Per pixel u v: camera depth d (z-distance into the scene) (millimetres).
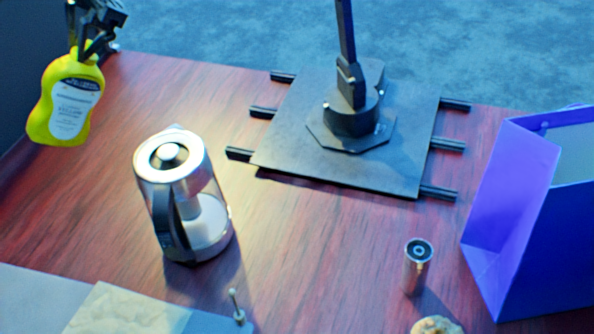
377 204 1069
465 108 1247
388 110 1219
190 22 3105
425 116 1209
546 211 665
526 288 803
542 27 2821
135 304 939
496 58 2654
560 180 875
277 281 958
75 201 1131
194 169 838
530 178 747
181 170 839
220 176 1154
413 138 1160
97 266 1008
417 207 1057
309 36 2912
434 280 938
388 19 2981
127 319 919
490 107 1254
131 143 1250
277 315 911
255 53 2831
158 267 997
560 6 2956
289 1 3201
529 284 795
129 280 981
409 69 2638
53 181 1178
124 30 3091
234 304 851
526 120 730
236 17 3110
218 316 912
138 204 1113
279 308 920
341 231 1028
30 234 1075
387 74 2621
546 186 680
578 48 2667
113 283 979
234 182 1139
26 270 1008
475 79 2546
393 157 1124
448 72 2599
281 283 955
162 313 923
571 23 2829
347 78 1104
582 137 787
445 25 2898
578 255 754
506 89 2477
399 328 879
